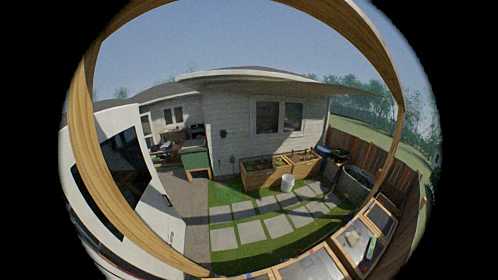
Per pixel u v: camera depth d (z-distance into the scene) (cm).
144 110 424.0
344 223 155.0
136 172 59.0
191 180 289.5
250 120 260.5
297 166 277.0
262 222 190.4
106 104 207.9
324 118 317.9
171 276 43.9
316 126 321.1
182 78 151.2
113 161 36.2
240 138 273.8
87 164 8.2
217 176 298.0
